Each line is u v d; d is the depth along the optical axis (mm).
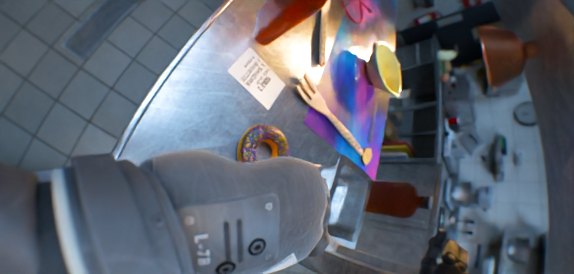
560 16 127
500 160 1358
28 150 609
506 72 270
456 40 2059
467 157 1756
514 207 1212
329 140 518
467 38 1956
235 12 380
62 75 725
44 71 665
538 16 187
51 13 664
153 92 282
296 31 482
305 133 471
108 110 875
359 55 658
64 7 705
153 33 1030
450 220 1396
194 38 326
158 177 63
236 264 73
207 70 339
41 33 641
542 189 1079
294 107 456
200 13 1217
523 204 1162
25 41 591
